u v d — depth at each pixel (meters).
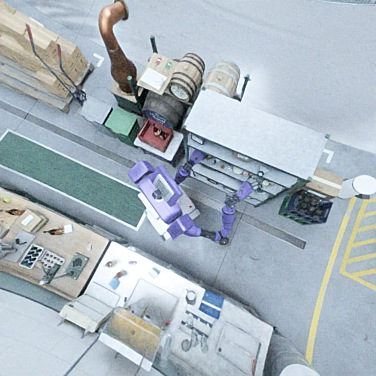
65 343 2.016
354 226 3.541
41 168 3.889
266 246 3.509
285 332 3.267
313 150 2.002
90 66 4.170
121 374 1.974
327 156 3.788
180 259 3.504
